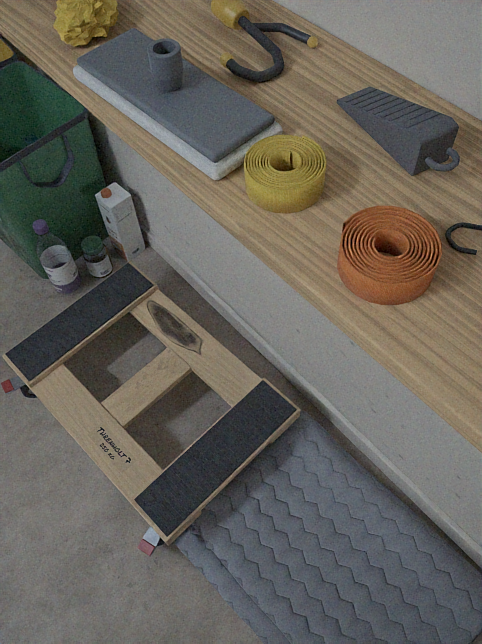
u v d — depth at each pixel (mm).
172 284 1600
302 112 593
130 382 1307
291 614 1126
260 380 1277
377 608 1136
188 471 1169
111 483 1310
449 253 488
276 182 502
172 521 1119
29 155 1319
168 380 1306
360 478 1241
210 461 1178
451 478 1084
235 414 1232
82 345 1353
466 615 1101
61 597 1188
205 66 641
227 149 533
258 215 520
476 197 521
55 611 1174
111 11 663
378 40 621
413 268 450
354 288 465
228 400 1274
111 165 1570
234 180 545
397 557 1173
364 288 456
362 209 481
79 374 1462
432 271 445
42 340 1350
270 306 1279
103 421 1260
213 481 1157
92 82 612
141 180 1454
